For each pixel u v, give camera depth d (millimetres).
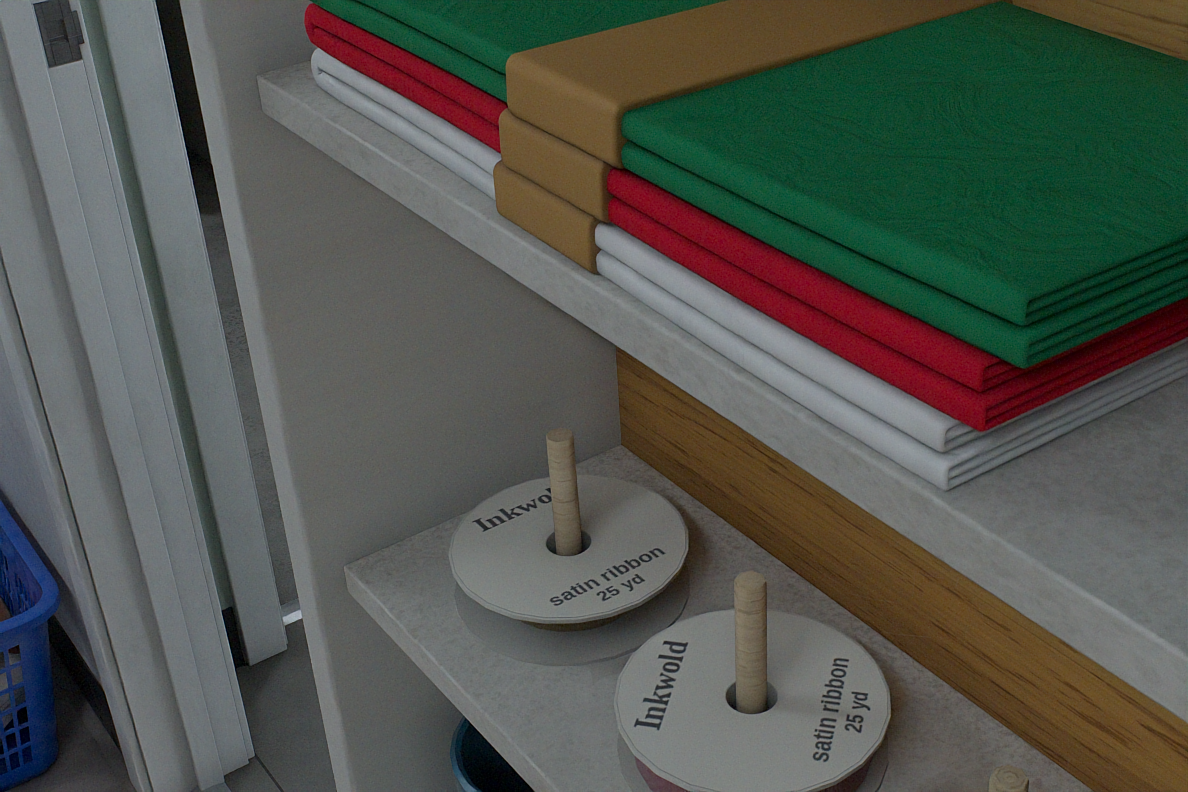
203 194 3512
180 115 3683
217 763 1974
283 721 2080
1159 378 295
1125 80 329
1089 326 259
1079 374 272
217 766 1976
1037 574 257
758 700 463
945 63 340
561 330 577
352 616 576
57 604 1893
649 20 365
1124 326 276
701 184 306
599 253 346
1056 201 279
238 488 2044
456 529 546
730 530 567
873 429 282
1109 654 249
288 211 494
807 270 288
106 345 1658
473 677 510
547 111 339
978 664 479
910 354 269
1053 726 460
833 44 349
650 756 449
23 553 1967
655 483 595
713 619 498
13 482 2028
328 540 556
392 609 541
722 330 313
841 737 451
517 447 588
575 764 475
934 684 495
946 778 462
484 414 573
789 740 451
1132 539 260
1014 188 284
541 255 360
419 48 386
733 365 314
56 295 1616
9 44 1477
